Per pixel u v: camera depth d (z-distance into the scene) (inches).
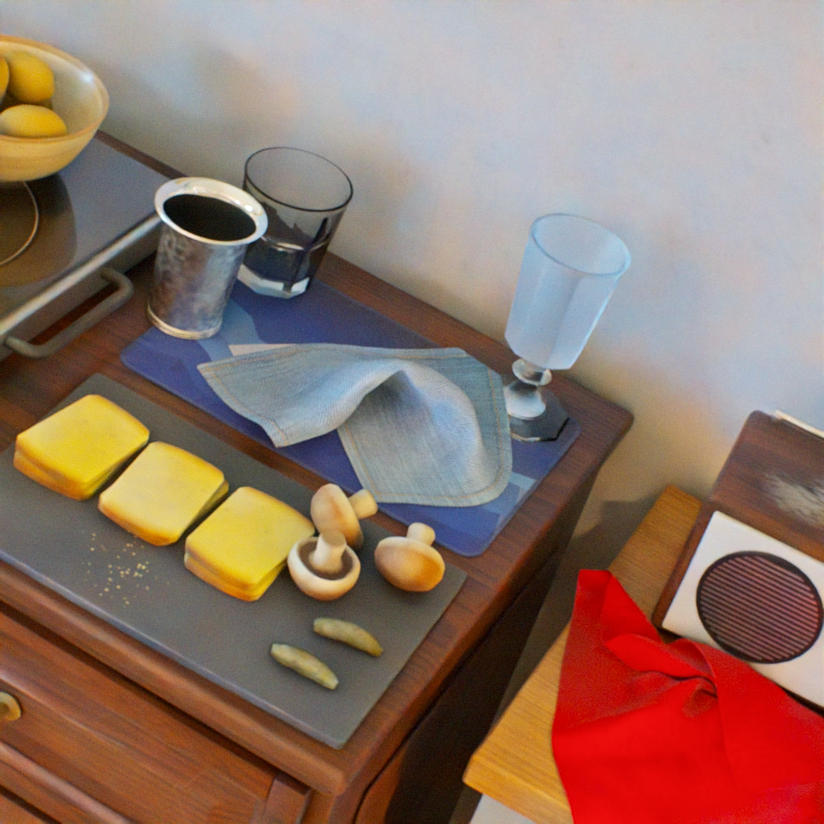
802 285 62.53
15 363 59.03
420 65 64.95
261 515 55.87
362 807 56.08
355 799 55.19
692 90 61.32
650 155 62.87
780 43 59.44
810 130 60.22
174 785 53.71
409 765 59.72
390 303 66.43
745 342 64.24
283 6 66.16
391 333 65.08
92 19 69.60
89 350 60.41
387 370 59.78
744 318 63.89
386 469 59.78
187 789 53.66
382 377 59.68
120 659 51.94
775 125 60.64
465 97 64.76
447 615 55.94
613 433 64.36
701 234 63.28
